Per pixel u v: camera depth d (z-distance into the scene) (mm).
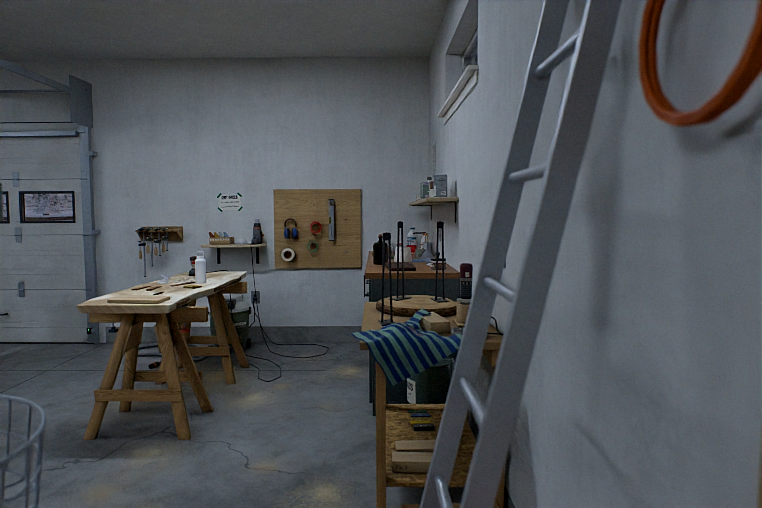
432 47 4521
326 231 4873
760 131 672
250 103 4825
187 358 3105
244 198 4887
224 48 4519
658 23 834
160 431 2934
